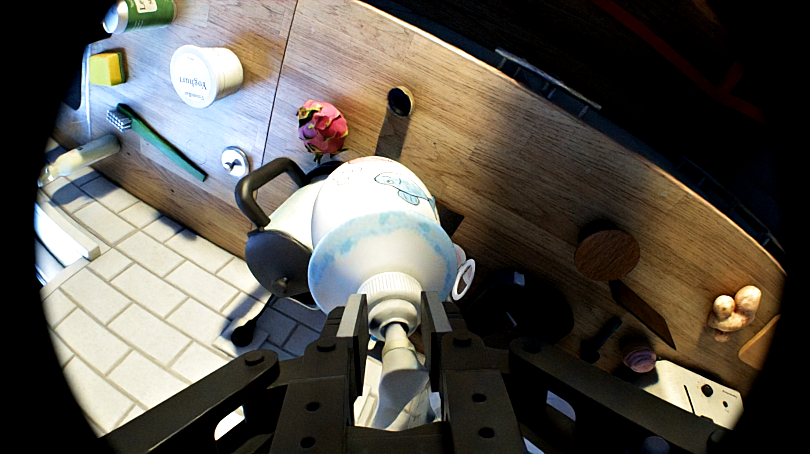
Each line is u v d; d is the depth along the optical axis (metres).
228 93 0.518
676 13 0.953
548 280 0.589
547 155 0.475
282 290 0.428
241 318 0.657
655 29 1.004
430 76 0.459
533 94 0.438
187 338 0.588
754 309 0.467
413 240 0.154
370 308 0.139
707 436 0.050
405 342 0.124
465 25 1.167
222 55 0.482
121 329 0.540
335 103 0.516
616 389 0.068
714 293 0.514
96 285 0.571
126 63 0.569
